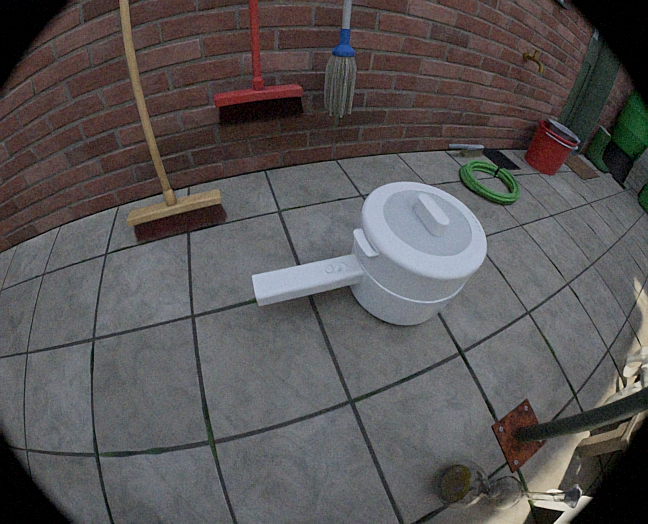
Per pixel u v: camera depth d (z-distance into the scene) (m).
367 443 0.459
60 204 0.718
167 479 0.375
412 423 0.482
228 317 0.617
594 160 1.560
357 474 0.418
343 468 0.425
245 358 0.558
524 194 1.042
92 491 0.308
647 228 1.109
